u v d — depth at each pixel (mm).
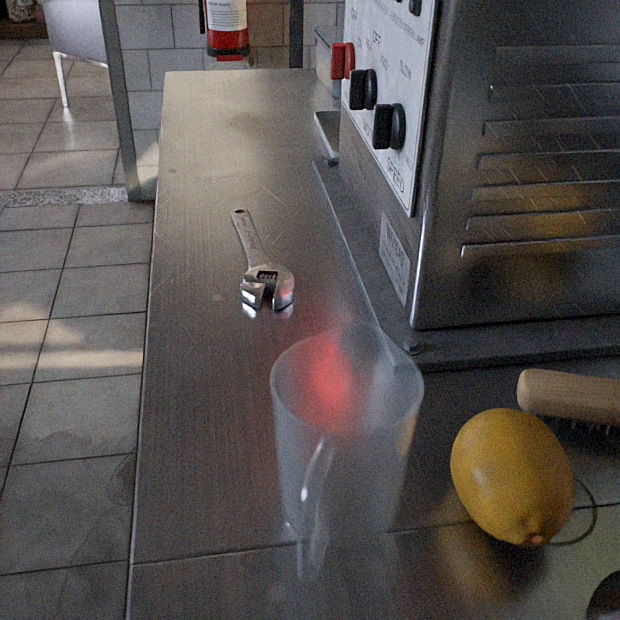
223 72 1275
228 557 425
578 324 616
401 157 568
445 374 573
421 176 533
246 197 843
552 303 605
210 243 747
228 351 593
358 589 409
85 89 3933
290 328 622
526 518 400
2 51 4556
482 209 536
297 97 1164
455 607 401
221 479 476
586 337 600
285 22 2464
